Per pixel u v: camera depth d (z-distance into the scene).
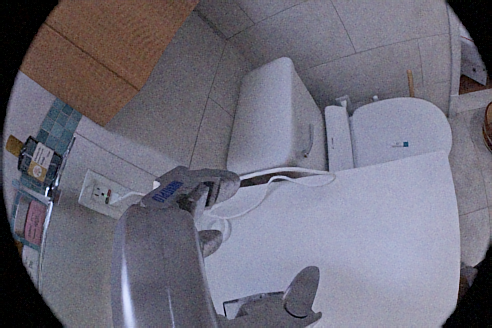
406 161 0.314
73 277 0.263
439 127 0.603
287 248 0.381
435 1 0.434
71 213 0.299
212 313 0.063
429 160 0.286
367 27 0.667
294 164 0.596
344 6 0.612
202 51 0.683
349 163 0.779
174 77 0.570
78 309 0.243
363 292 0.268
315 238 0.359
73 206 0.306
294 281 0.119
